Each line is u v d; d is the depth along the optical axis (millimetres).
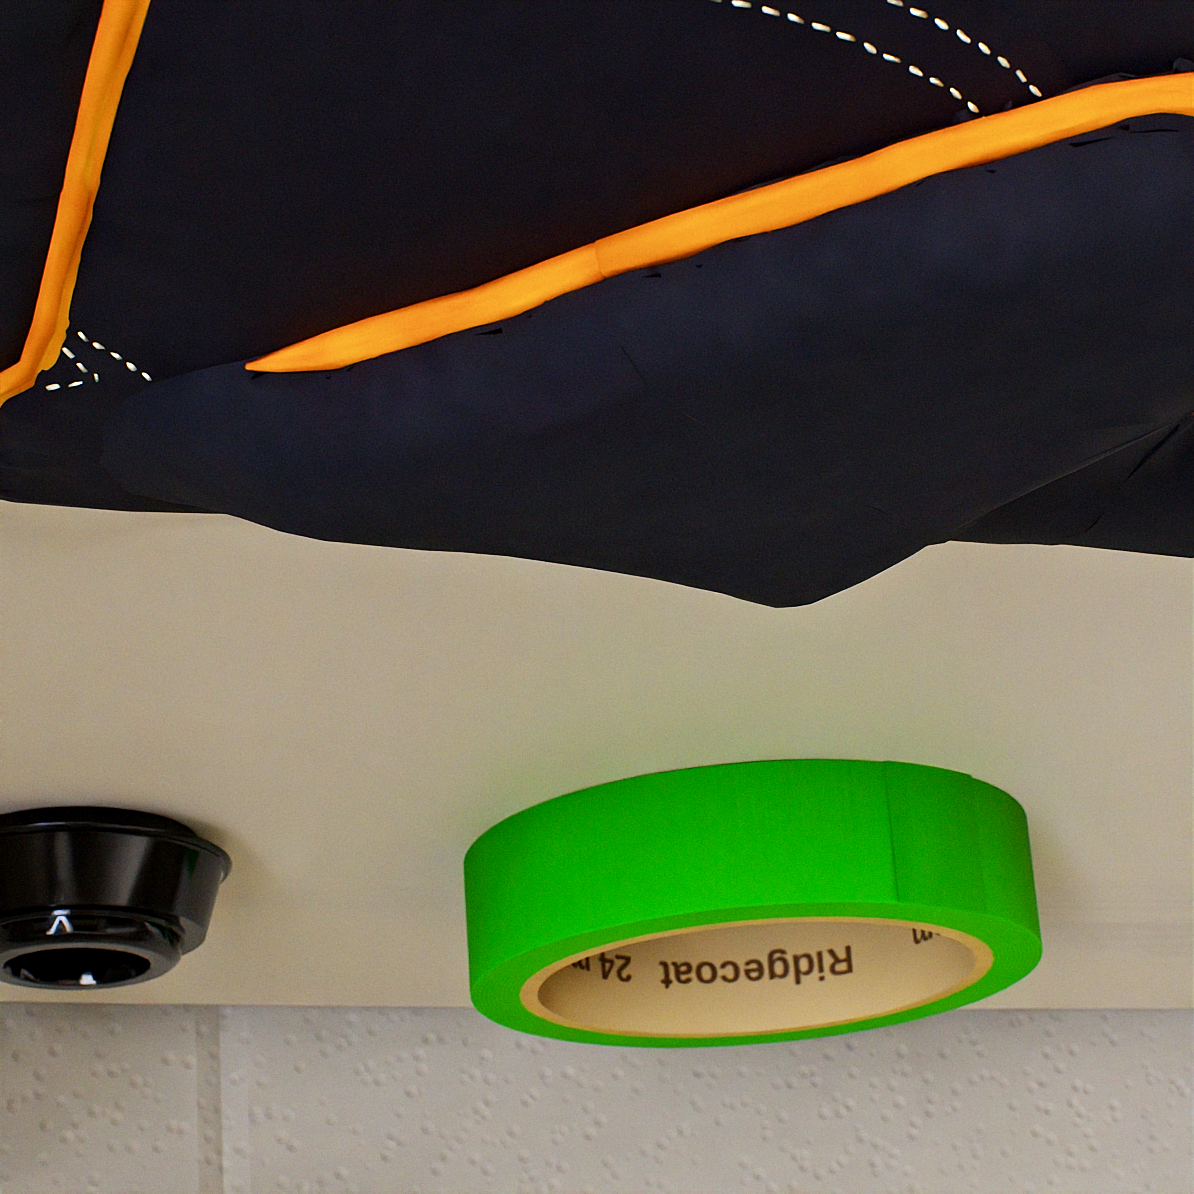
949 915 479
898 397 257
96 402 274
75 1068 595
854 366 251
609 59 228
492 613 407
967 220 240
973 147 239
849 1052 644
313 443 264
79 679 420
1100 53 237
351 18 220
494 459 263
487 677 430
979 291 243
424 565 389
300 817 486
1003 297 243
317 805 481
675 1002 546
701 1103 630
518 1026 531
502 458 263
